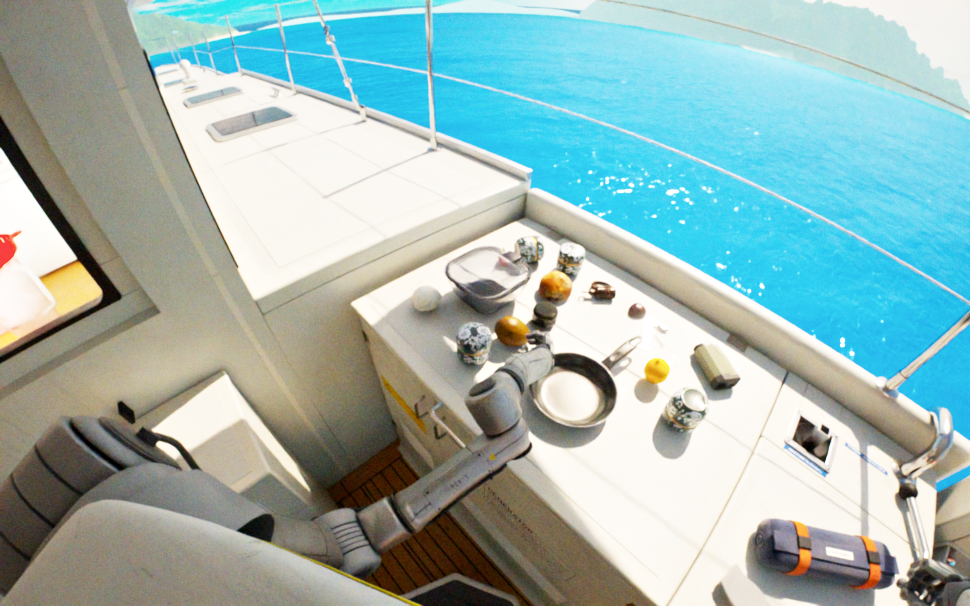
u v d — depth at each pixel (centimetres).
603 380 83.5
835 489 65.4
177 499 14.8
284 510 80.9
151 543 9.8
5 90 33.9
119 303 63.3
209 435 72.6
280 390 104.8
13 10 28.3
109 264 58.5
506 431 58.2
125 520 10.2
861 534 57.6
